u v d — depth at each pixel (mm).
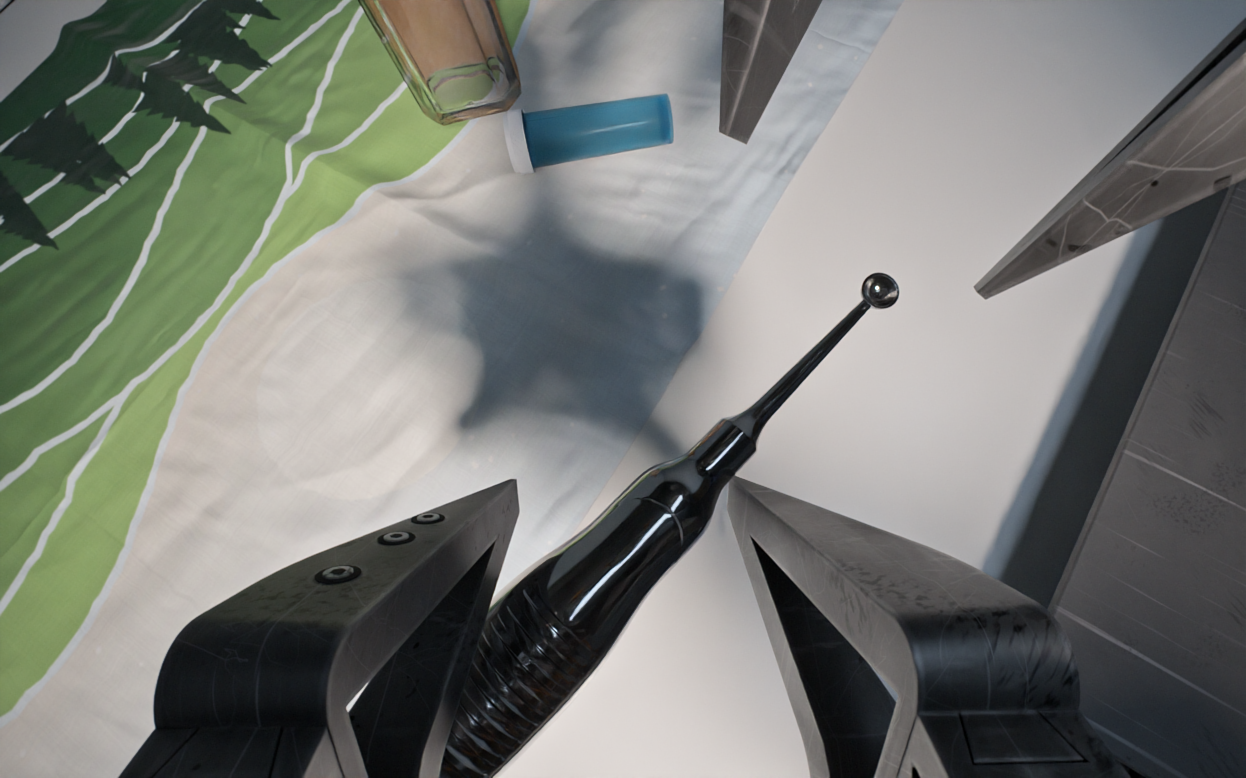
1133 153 61
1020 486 306
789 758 279
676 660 296
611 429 332
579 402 339
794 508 115
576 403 339
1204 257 286
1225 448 259
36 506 348
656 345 334
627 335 337
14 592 334
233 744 64
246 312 375
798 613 113
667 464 137
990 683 67
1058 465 307
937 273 344
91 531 341
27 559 339
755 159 376
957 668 67
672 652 297
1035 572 294
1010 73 379
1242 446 259
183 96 422
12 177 424
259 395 357
